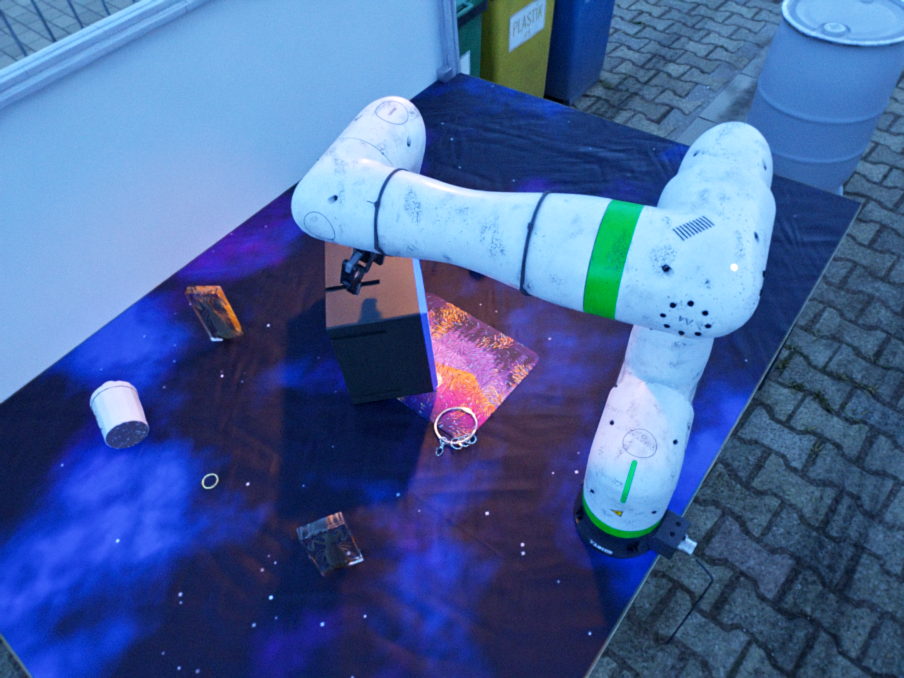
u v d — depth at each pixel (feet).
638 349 3.247
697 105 10.661
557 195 2.237
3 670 5.891
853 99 7.335
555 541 3.627
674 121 10.463
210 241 5.474
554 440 4.033
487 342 4.563
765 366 4.244
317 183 2.468
